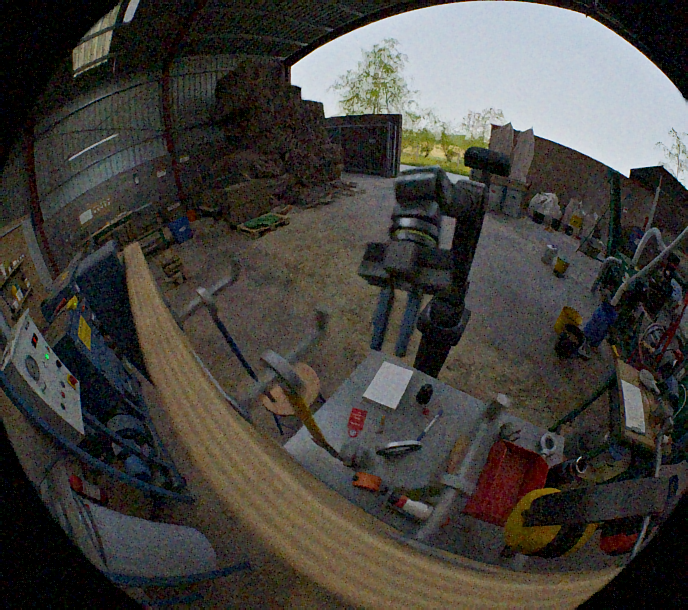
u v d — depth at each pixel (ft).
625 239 12.783
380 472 1.725
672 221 5.118
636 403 1.599
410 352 6.272
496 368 5.691
